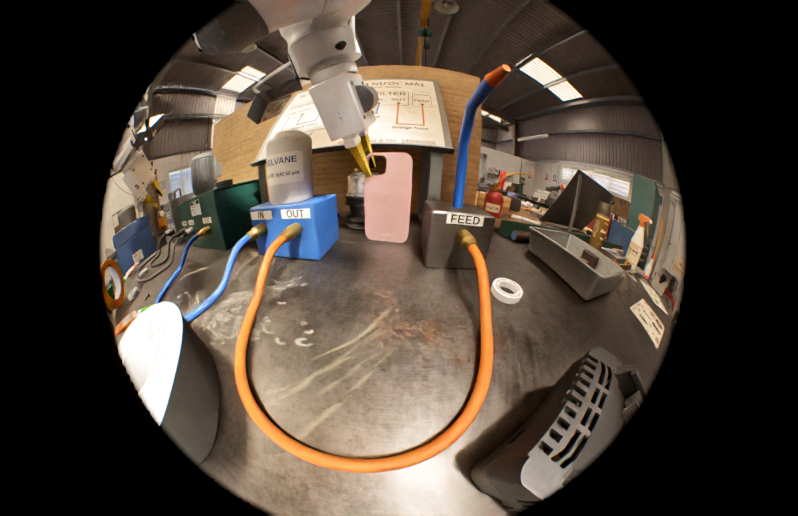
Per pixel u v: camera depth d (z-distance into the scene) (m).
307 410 0.065
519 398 0.065
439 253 0.220
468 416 0.059
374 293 0.180
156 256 0.164
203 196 0.192
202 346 0.060
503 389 0.076
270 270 0.203
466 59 2.657
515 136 5.518
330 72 0.116
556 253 0.242
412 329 0.137
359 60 3.271
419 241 0.314
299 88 0.146
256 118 0.149
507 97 3.929
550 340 0.103
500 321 0.138
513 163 5.071
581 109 1.624
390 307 0.161
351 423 0.063
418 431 0.059
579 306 0.152
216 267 0.189
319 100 0.144
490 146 8.071
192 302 0.109
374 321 0.144
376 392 0.085
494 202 0.524
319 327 0.132
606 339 0.077
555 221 0.579
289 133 0.173
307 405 0.068
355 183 0.327
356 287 0.187
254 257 0.232
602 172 1.776
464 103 0.363
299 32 0.055
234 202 0.253
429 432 0.058
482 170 5.473
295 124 0.297
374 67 0.322
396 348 0.119
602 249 0.322
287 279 0.190
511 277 0.208
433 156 0.276
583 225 0.545
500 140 7.436
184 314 0.087
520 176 5.227
